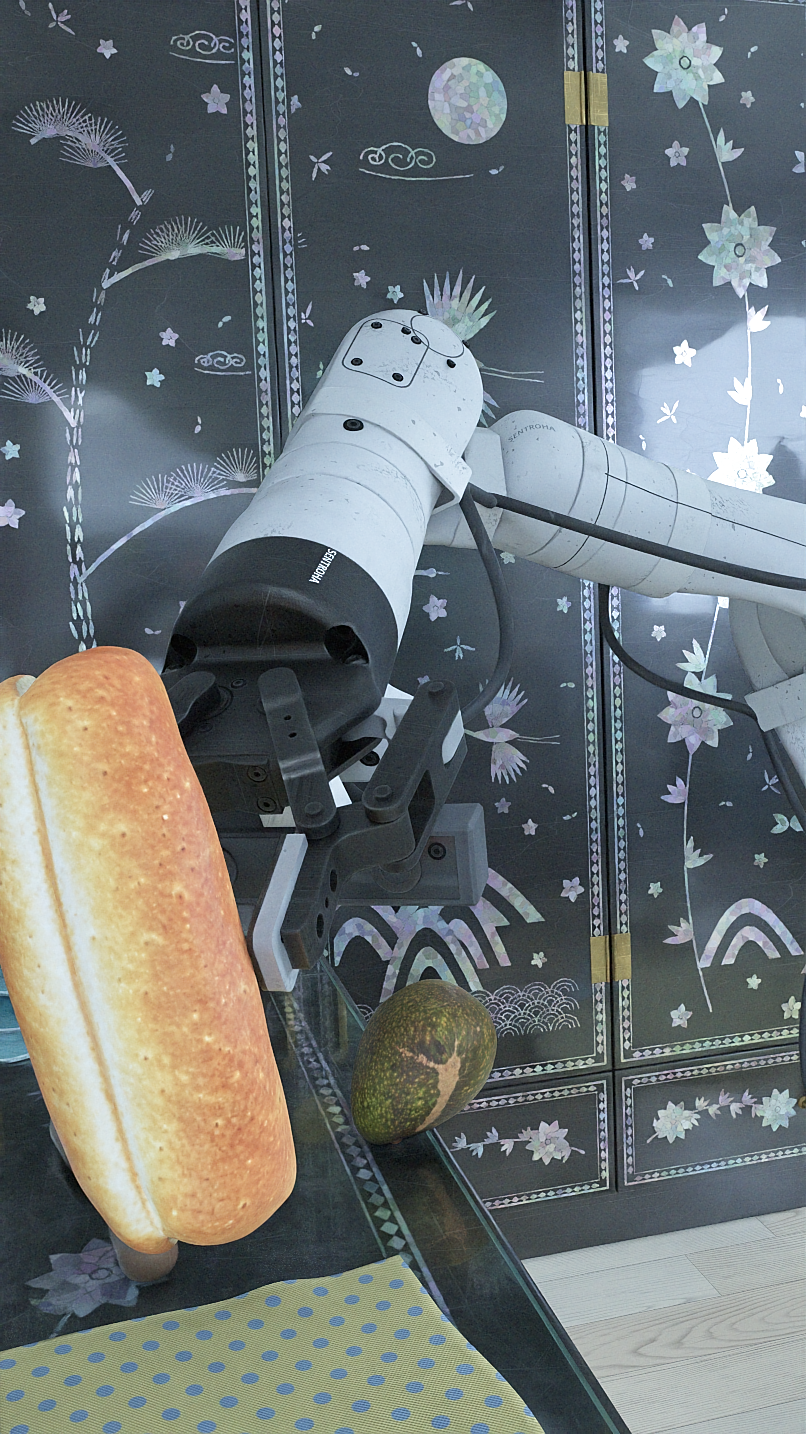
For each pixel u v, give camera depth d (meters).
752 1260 1.759
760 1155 1.826
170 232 1.502
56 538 1.500
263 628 0.378
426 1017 0.642
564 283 1.635
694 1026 1.779
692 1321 1.618
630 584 0.608
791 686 0.686
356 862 0.321
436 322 0.524
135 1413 0.439
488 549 0.495
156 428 1.519
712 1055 1.796
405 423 0.475
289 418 1.558
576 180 1.627
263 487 0.449
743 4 1.665
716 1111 1.800
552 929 1.710
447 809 0.420
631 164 1.644
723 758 1.754
